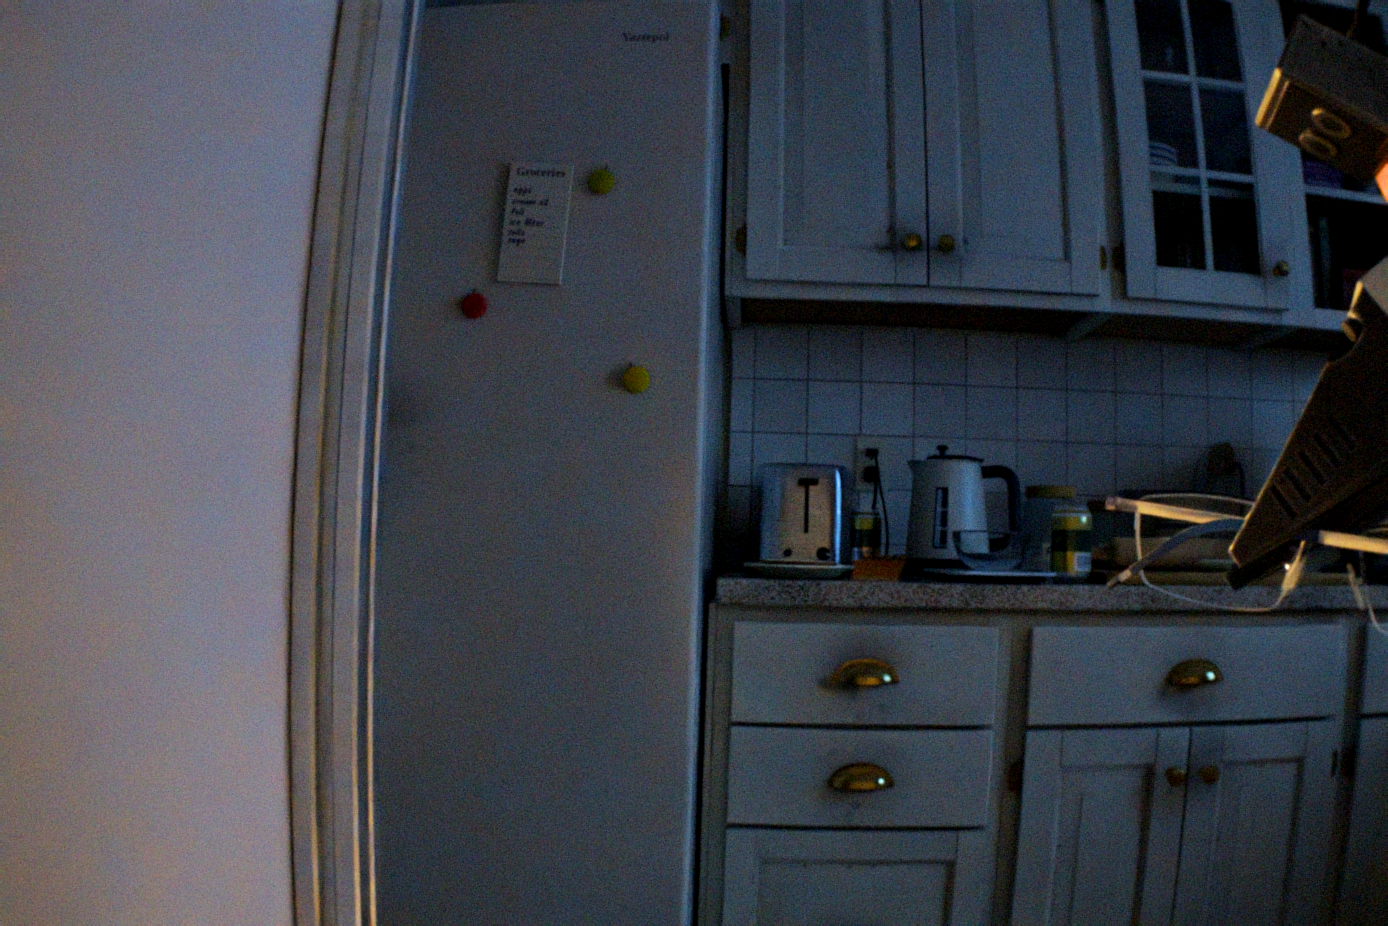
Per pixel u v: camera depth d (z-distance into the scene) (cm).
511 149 158.9
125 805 30.9
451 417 157.2
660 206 157.1
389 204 46.7
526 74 159.5
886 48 202.6
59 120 26.4
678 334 155.9
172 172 33.1
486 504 156.2
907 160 200.2
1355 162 28.8
